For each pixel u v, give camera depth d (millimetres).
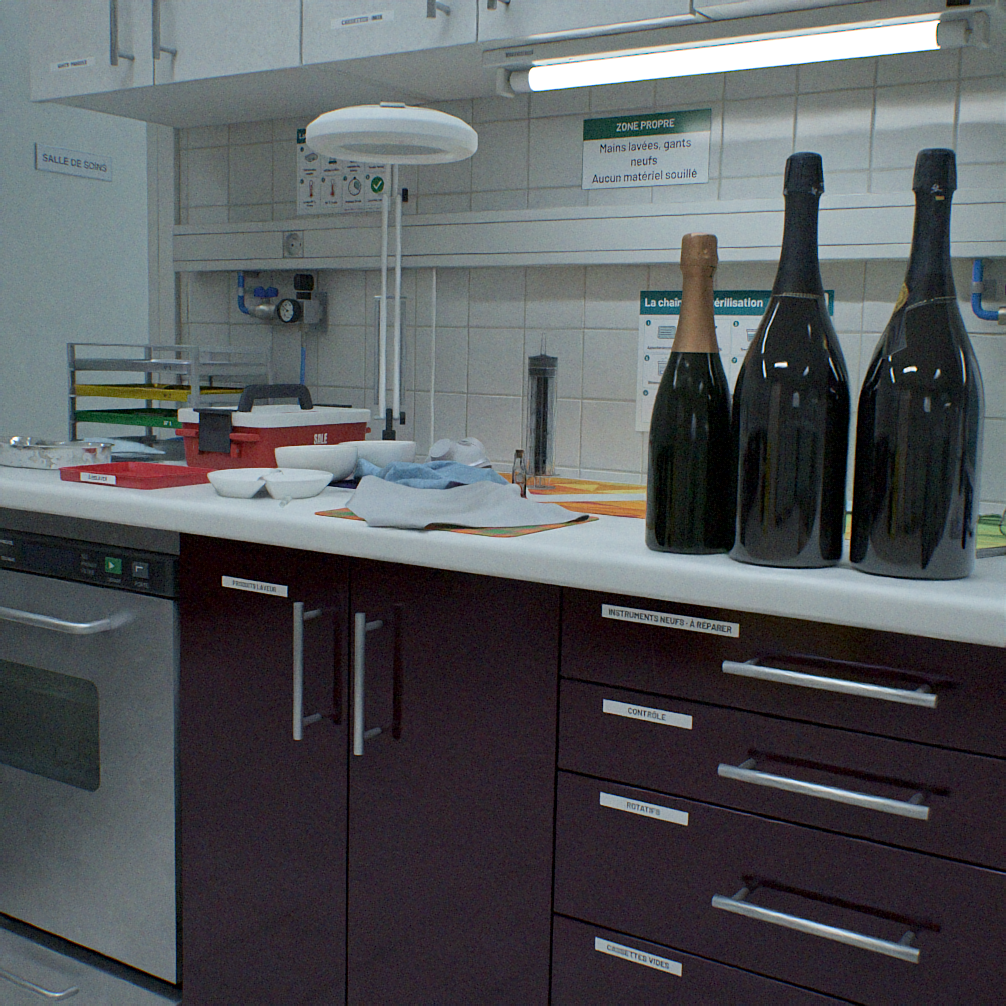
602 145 1914
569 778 1349
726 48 1530
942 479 1138
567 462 1998
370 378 2199
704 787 1263
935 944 1150
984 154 1622
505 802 1397
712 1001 1279
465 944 1445
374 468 1820
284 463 1796
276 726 1577
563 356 1985
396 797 1482
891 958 1174
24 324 3415
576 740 1340
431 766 1449
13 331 3386
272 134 2272
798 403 1178
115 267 3682
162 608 1664
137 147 3720
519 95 1987
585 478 1984
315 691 1536
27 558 1808
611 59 1619
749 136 1789
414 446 1939
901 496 1148
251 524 1528
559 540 1345
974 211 1587
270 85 1966
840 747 1182
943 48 1631
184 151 2394
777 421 1185
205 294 2397
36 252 3431
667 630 1270
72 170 3512
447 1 1651
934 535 1144
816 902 1209
